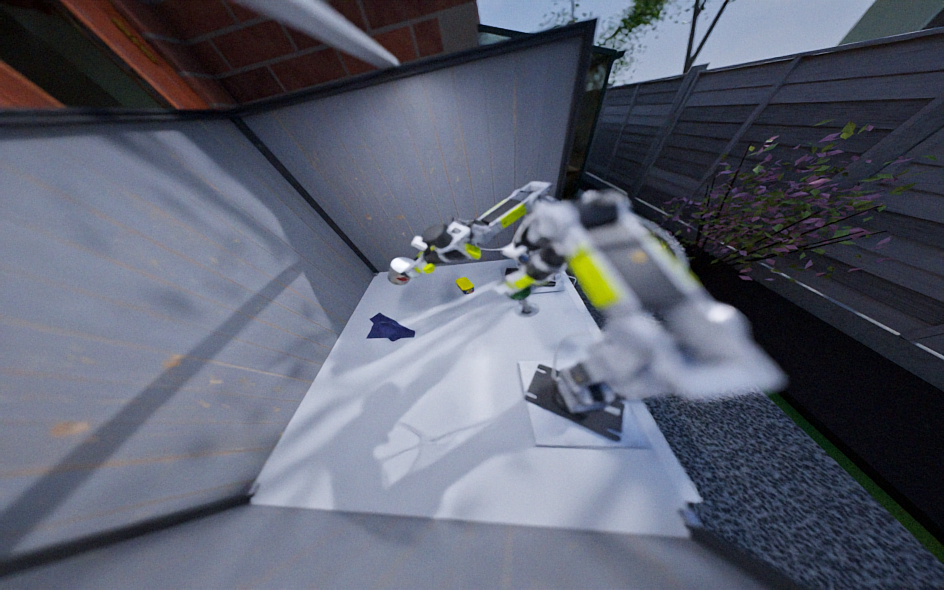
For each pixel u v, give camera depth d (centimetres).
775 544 75.6
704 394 14.8
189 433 40.2
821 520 77.9
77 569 25.5
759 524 79.3
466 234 48.5
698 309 17.8
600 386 37.4
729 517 81.6
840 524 76.6
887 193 106.5
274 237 61.6
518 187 71.3
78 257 31.9
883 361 108.2
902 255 104.7
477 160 64.1
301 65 60.2
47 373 28.6
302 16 21.4
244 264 53.2
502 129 57.2
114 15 46.9
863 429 90.9
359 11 52.2
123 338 34.7
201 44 57.0
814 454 90.6
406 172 67.3
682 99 198.7
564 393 43.8
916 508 74.6
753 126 153.7
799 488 84.3
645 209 265.4
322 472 48.3
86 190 33.3
